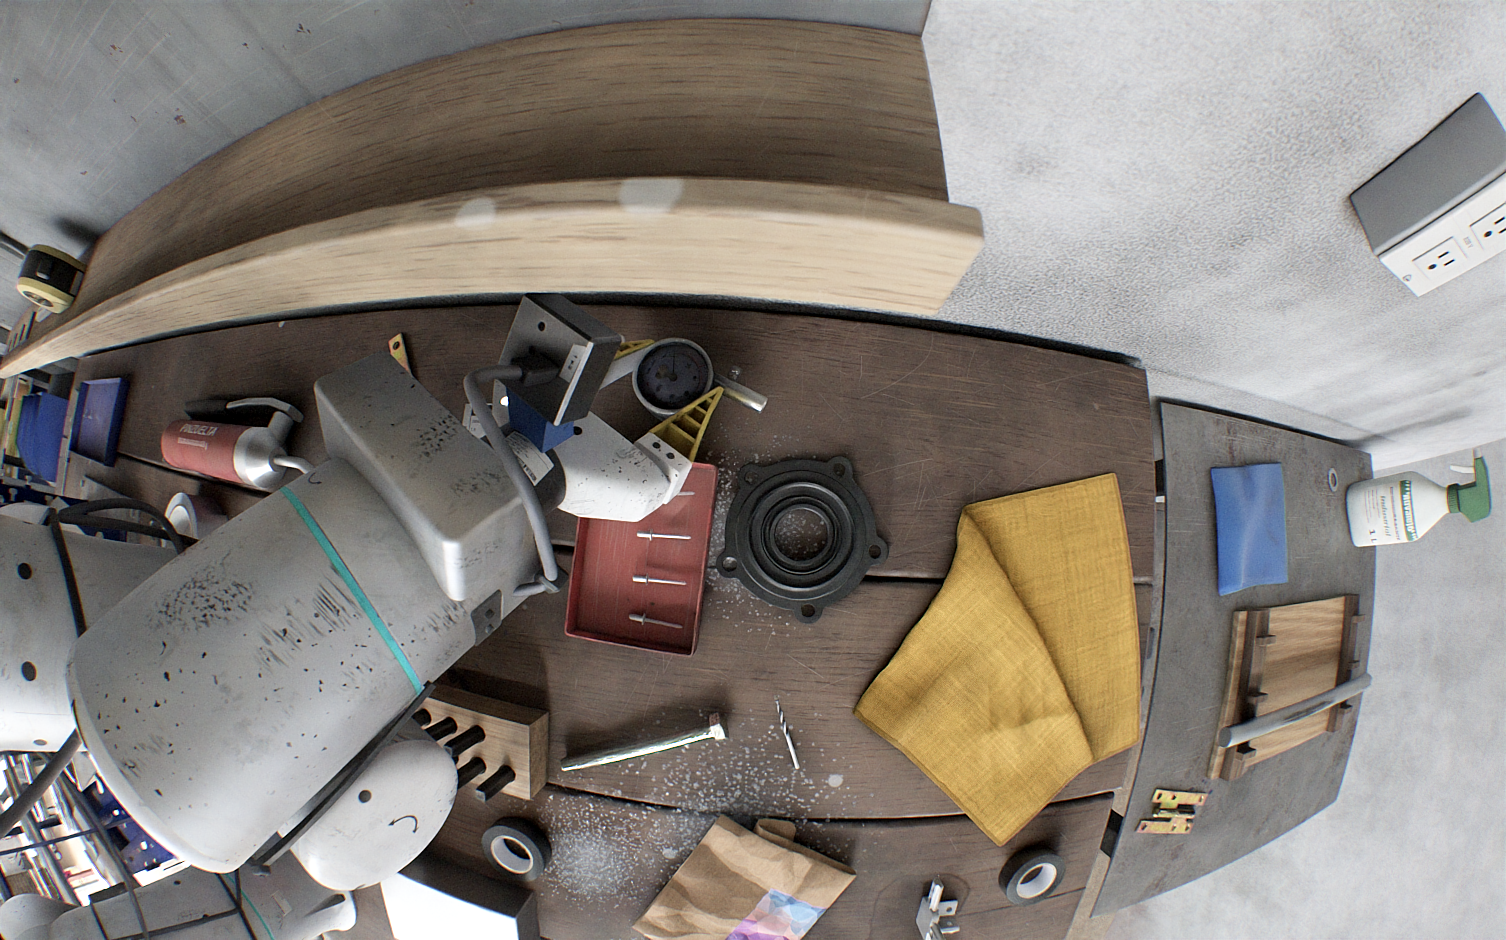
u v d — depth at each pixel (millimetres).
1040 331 371
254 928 153
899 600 340
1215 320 283
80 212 98
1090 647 328
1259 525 413
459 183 110
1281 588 404
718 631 338
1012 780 311
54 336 99
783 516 351
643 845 309
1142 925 827
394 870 152
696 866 297
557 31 122
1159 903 815
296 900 219
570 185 89
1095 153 177
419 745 169
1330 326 224
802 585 334
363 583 126
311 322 388
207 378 383
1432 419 262
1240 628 388
